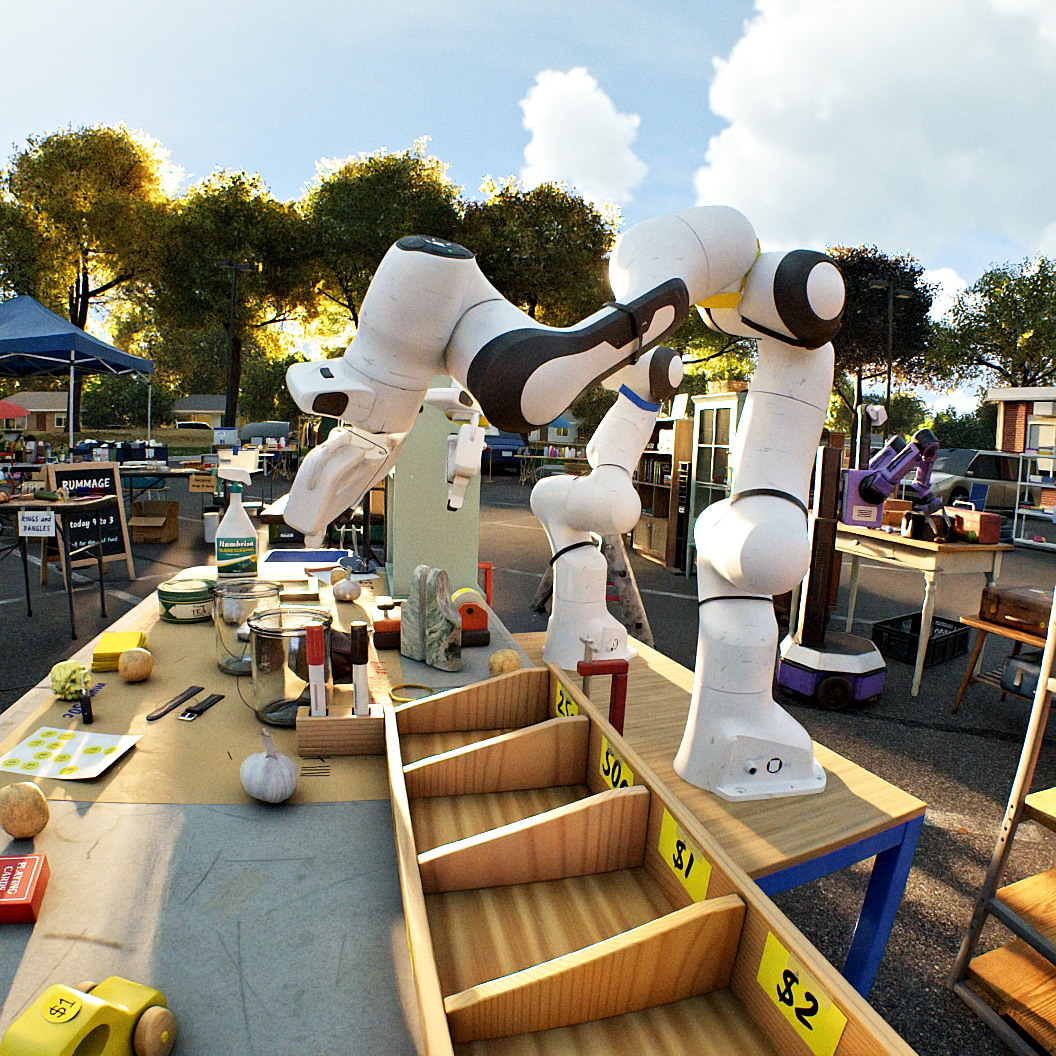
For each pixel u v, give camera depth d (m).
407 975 0.375
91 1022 0.235
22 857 0.394
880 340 34.736
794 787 0.830
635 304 0.602
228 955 0.369
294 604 1.309
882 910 0.788
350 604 1.338
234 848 0.492
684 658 3.432
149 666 0.826
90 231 24.186
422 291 0.534
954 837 1.667
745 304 0.751
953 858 1.563
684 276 0.649
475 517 1.395
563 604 1.330
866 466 2.747
